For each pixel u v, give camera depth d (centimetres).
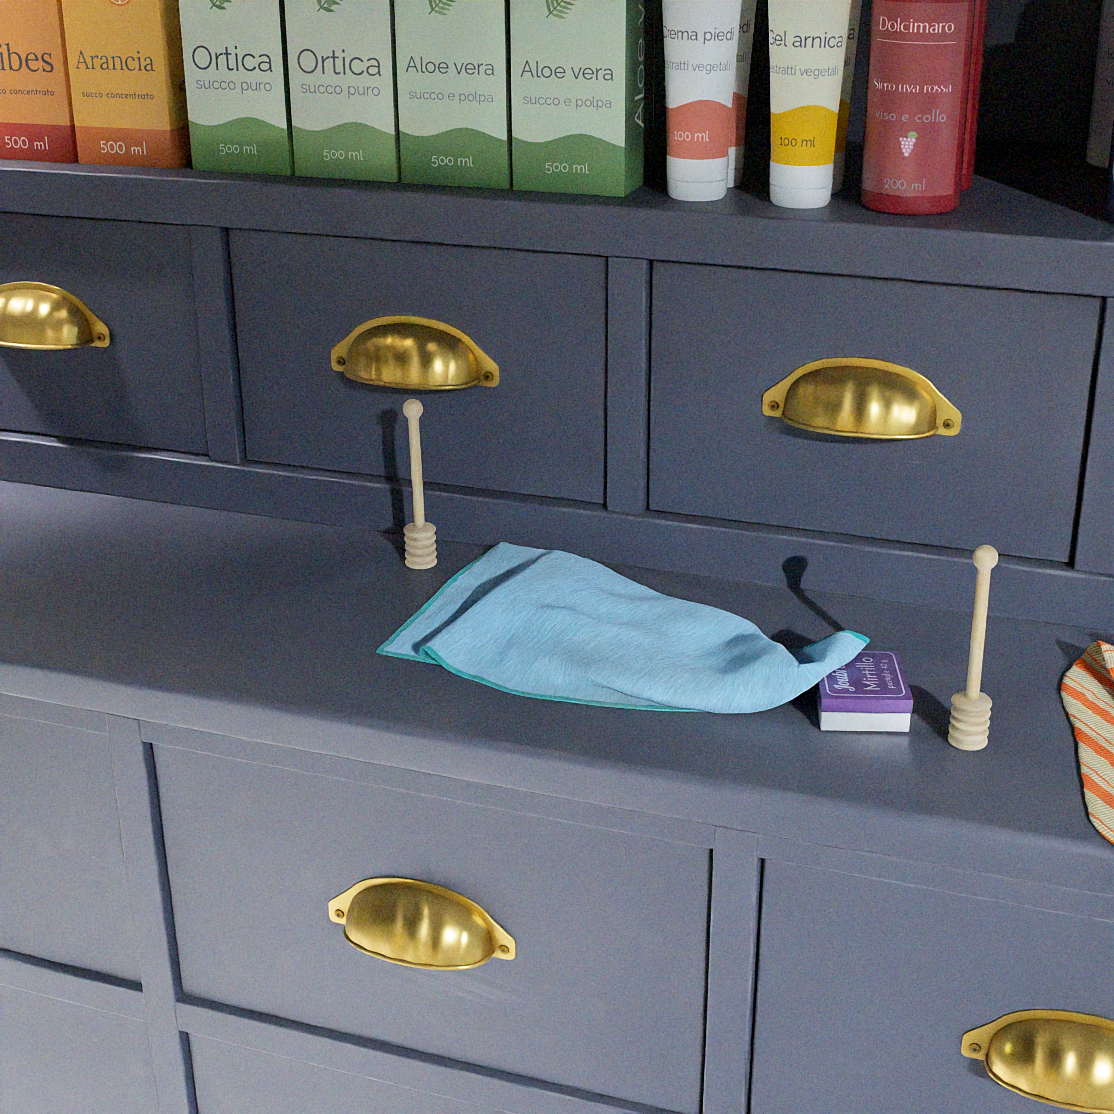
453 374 106.0
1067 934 83.9
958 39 92.7
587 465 107.4
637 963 93.7
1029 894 83.1
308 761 95.4
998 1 116.3
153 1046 109.0
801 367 100.0
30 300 115.3
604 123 100.2
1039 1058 84.8
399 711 90.8
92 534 113.6
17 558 110.0
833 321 98.4
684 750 86.8
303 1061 104.9
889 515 101.9
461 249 104.7
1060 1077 84.2
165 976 106.1
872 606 102.5
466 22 100.6
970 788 83.2
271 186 106.3
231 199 107.6
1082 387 95.0
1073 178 106.6
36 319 115.0
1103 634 98.7
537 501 109.2
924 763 85.4
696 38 96.9
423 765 89.8
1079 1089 84.0
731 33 96.9
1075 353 94.4
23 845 106.8
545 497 109.8
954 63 93.1
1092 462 95.8
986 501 99.5
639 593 103.1
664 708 90.7
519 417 107.8
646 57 102.1
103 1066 112.4
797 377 100.3
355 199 104.7
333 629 100.1
